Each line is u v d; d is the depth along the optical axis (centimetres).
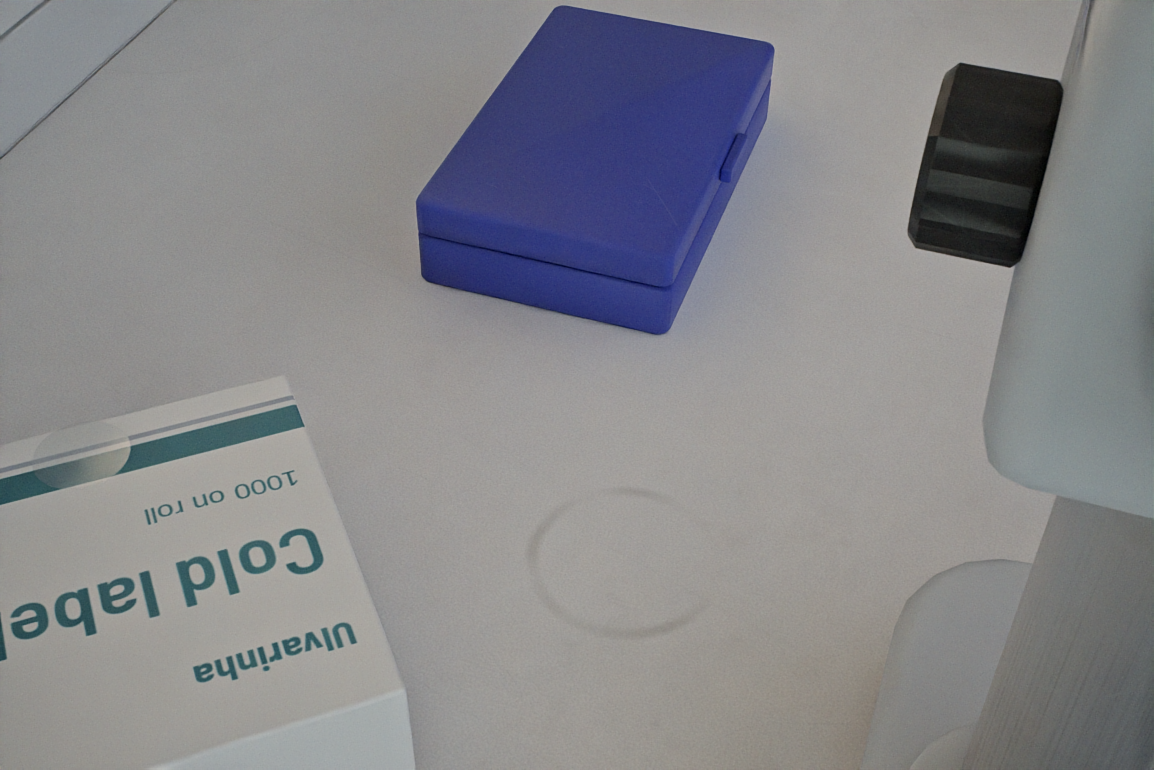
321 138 56.5
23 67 55.4
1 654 32.7
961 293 50.2
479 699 38.0
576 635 39.5
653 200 48.1
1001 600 36.8
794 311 49.4
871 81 60.0
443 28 62.6
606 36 55.6
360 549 41.6
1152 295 17.1
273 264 50.9
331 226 52.5
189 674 32.4
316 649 32.9
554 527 42.3
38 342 47.8
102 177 54.5
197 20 62.8
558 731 37.3
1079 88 16.5
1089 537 23.3
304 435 37.8
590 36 55.6
